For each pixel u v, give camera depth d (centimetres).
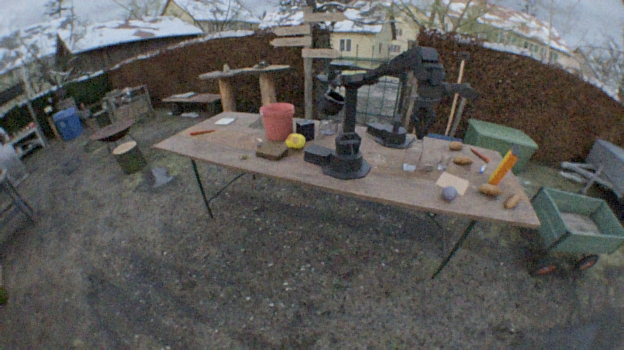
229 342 71.3
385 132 110.6
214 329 76.9
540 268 83.0
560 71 149.1
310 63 253.0
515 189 75.2
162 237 130.1
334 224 151.7
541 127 221.3
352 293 102.7
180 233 135.9
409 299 96.2
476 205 68.3
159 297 87.5
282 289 104.8
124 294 81.6
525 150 177.0
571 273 77.8
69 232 110.8
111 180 187.4
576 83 143.4
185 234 135.7
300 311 92.5
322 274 114.8
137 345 53.6
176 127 327.4
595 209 87.7
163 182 190.1
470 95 34.1
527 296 77.8
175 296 90.8
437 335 72.4
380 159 97.9
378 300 97.6
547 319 55.6
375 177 85.3
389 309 91.8
